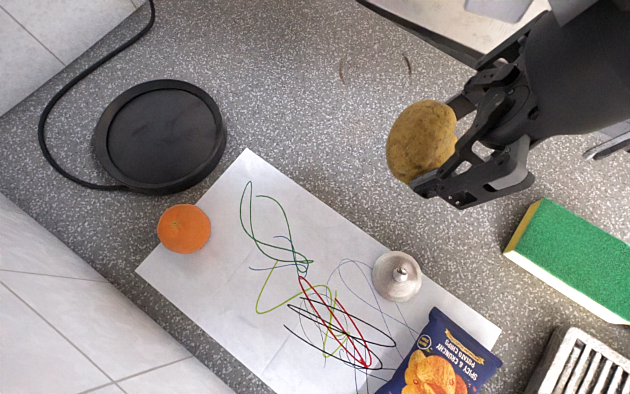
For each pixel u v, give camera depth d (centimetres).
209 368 36.2
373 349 36.9
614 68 13.9
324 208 41.8
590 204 42.4
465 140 21.2
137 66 47.9
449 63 48.7
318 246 40.3
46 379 19.4
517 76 20.2
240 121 45.4
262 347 36.8
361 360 36.6
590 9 14.1
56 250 36.7
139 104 44.2
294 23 50.6
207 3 51.5
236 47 49.1
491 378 36.2
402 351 36.9
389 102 46.6
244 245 40.3
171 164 41.6
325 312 38.0
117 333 29.2
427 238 40.8
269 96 46.7
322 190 42.5
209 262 39.6
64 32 45.1
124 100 44.1
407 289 38.2
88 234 40.5
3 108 44.6
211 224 41.0
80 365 22.3
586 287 36.4
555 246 37.8
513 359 36.8
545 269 37.1
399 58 48.9
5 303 23.1
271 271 39.4
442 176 22.7
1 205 38.2
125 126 43.1
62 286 30.3
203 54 48.7
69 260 36.5
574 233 38.3
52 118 45.1
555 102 16.1
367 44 49.6
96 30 47.9
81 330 26.0
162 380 27.4
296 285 38.9
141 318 35.6
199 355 36.5
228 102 46.3
